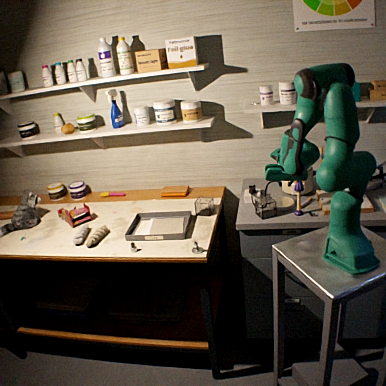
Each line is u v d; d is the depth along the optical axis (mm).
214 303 2300
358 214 1283
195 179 2336
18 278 2704
